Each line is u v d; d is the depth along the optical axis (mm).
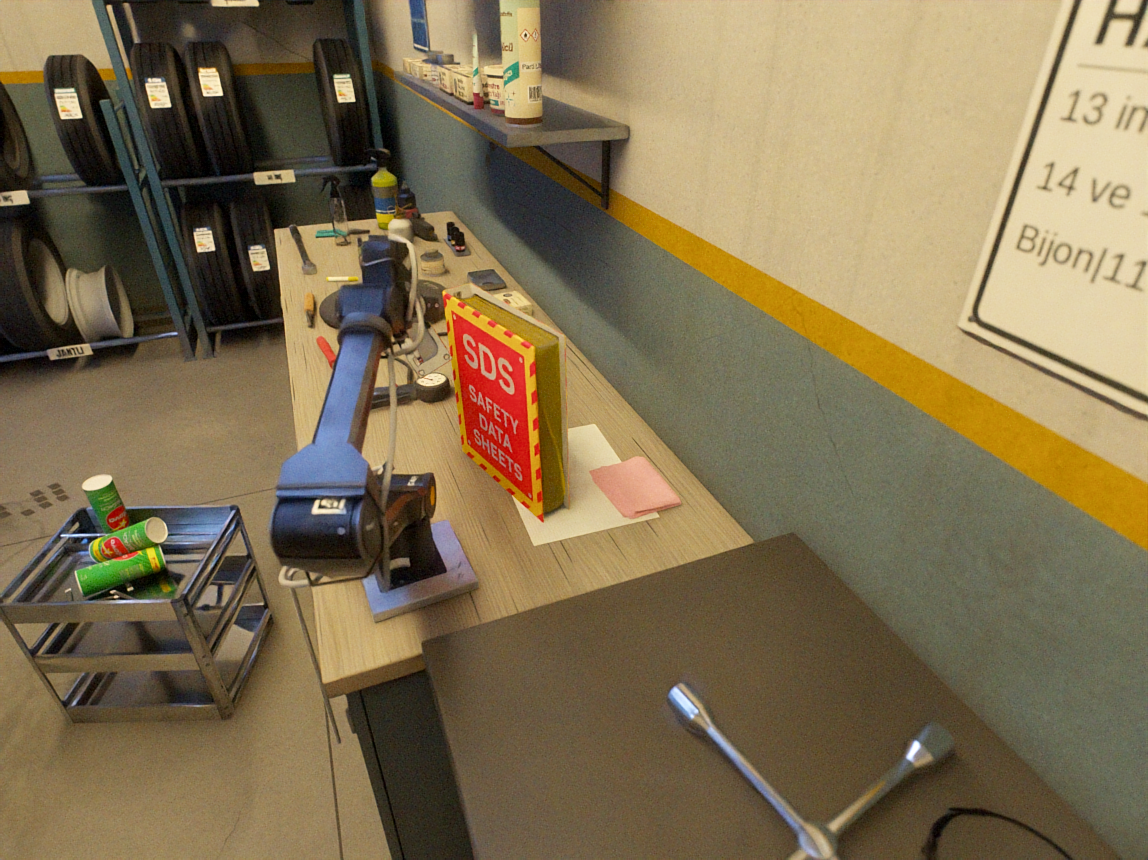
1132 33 467
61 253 3575
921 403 707
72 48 3192
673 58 1007
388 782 1018
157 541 1715
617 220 1293
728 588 865
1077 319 538
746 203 913
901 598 790
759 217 894
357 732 942
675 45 995
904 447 740
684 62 983
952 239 635
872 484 797
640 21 1073
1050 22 520
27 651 1648
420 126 2898
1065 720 625
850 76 708
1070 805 638
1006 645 669
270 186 3778
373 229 2434
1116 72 480
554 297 1721
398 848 1115
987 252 598
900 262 696
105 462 2791
